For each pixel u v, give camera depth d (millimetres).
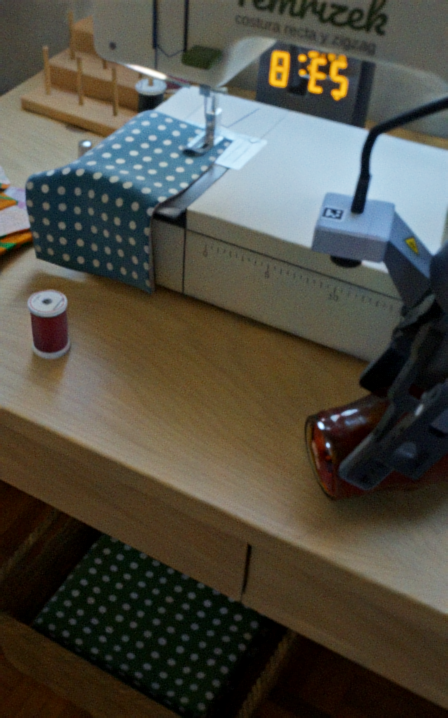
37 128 934
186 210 659
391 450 471
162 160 704
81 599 1275
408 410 487
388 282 599
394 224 464
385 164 691
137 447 612
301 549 550
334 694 1270
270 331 692
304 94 692
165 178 685
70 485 711
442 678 591
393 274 466
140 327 701
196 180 691
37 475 731
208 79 616
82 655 1227
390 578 531
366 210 467
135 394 649
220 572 665
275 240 631
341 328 644
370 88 844
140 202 664
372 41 538
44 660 1216
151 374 663
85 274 753
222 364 668
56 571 1371
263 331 693
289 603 638
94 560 1320
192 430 621
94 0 631
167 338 691
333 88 793
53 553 1344
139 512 679
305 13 550
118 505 689
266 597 649
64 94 960
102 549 1334
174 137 727
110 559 1321
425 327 485
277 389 647
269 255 642
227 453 605
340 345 654
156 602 1273
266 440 612
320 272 626
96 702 1206
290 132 731
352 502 572
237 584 662
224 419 628
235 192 671
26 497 1545
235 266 665
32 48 1152
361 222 459
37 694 1287
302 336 671
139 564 1318
